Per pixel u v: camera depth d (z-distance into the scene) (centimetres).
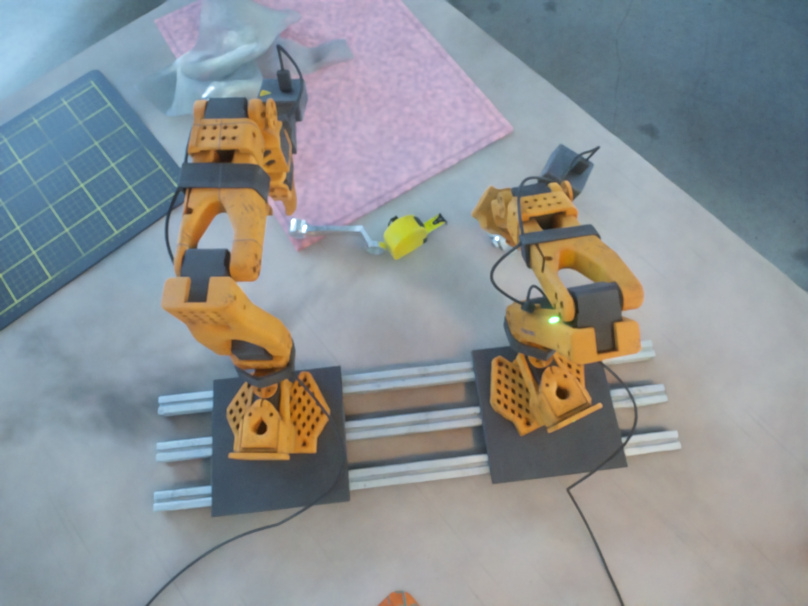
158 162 72.1
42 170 72.1
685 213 67.8
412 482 56.1
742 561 53.3
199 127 40.1
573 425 56.0
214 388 58.3
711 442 57.6
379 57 77.7
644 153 165.4
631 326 35.3
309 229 65.4
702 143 166.4
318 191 69.6
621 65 178.4
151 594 53.4
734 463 56.7
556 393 53.8
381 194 69.3
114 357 62.5
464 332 62.7
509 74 76.6
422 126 73.0
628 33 183.5
